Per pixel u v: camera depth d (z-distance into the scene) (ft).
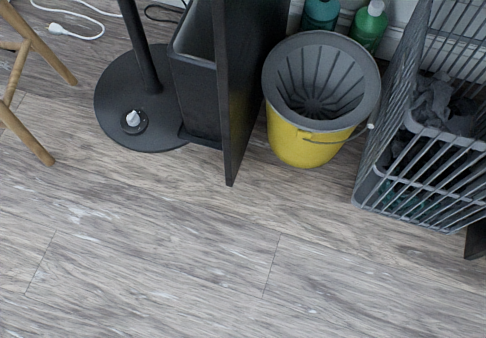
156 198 3.432
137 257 3.258
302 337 3.033
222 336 3.041
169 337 3.042
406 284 3.162
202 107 2.769
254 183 3.471
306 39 3.024
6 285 3.189
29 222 3.369
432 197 2.911
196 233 3.322
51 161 3.462
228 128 2.543
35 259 3.259
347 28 3.701
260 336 3.038
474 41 3.083
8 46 3.296
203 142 3.191
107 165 3.544
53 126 3.686
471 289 3.143
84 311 3.114
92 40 4.024
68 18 4.125
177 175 3.504
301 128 2.751
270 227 3.333
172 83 3.699
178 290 3.163
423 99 3.103
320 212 3.374
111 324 3.079
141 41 3.040
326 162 3.502
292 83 3.170
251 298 3.136
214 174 3.504
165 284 3.180
